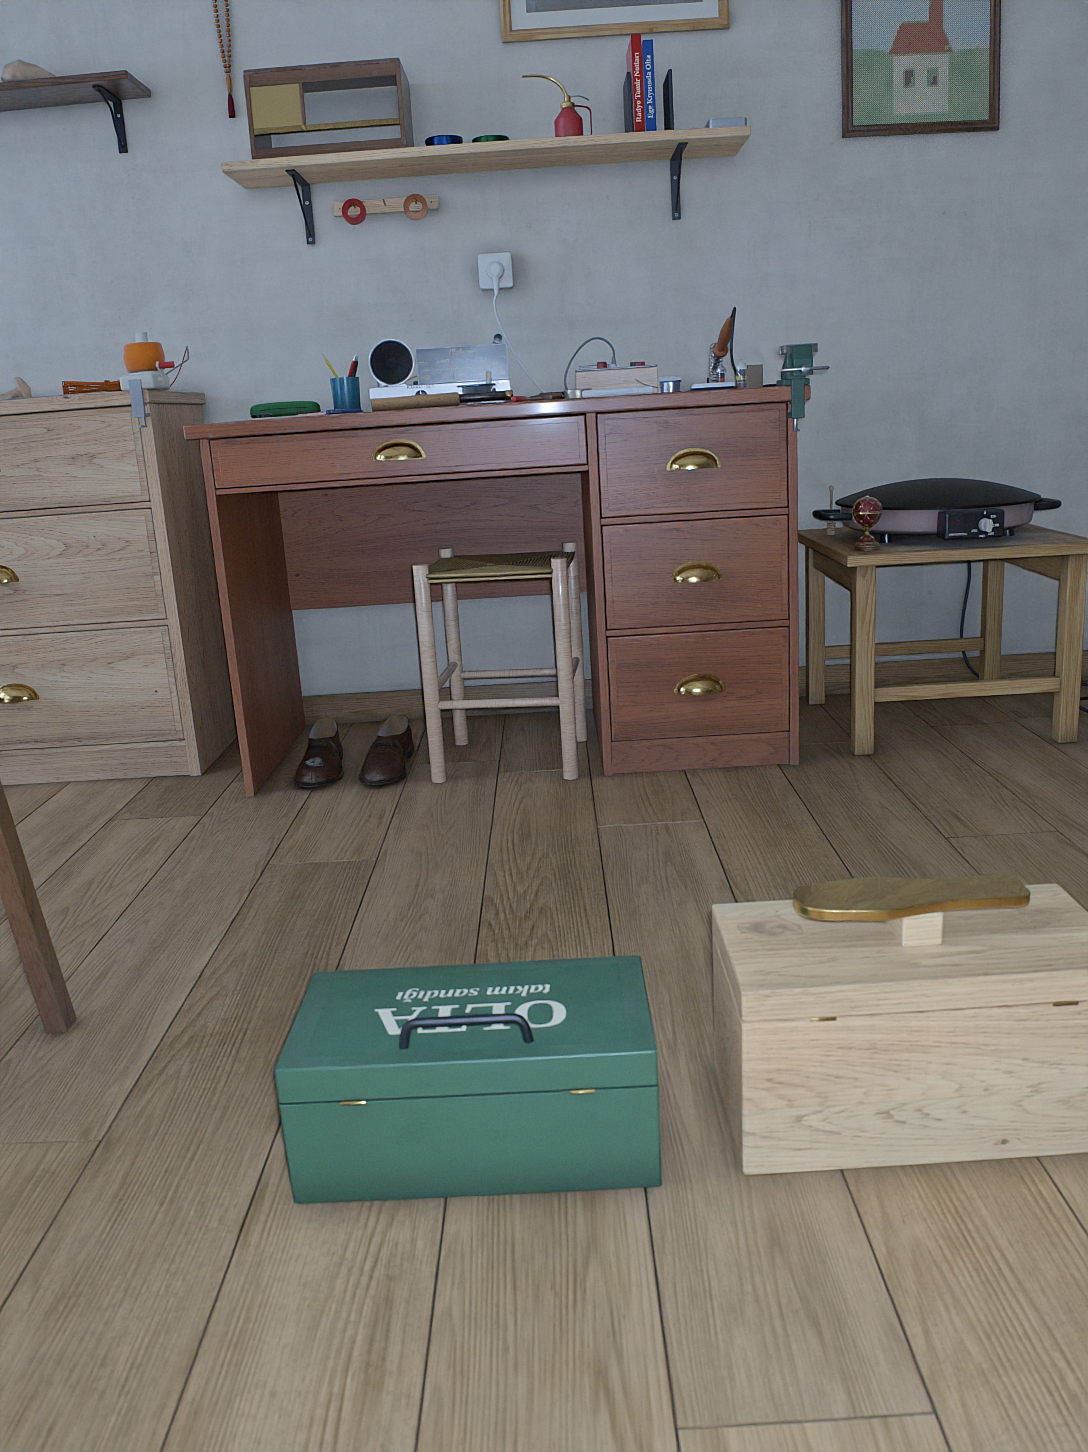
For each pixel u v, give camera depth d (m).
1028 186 2.578
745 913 1.221
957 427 2.721
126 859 2.059
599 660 2.292
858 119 2.538
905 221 2.600
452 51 2.510
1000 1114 1.092
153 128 2.552
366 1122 1.084
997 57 2.491
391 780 2.382
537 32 2.486
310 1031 1.136
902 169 2.571
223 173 2.578
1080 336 2.664
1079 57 2.504
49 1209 1.119
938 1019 1.065
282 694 2.663
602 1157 1.093
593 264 2.628
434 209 2.591
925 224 2.602
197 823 2.232
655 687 2.304
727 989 1.156
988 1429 0.810
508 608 2.840
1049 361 2.679
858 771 2.286
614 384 2.374
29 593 2.433
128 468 2.365
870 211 2.595
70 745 2.525
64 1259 1.047
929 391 2.699
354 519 2.743
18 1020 1.499
